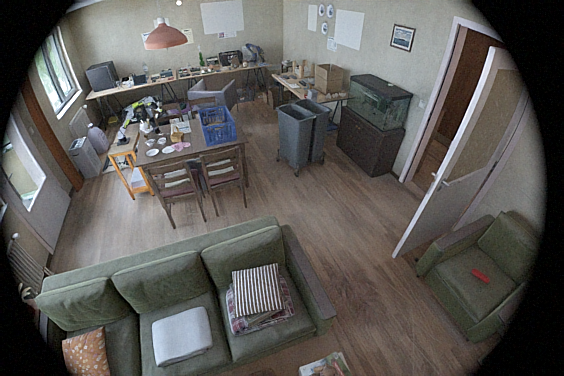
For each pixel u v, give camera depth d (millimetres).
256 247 1615
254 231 1707
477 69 2975
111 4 3900
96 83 4277
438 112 2539
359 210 2873
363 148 3215
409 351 1724
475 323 1575
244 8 4831
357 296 2073
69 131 3513
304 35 4578
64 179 3115
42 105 2812
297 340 1647
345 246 2501
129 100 5203
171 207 2996
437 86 2320
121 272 1455
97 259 2429
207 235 1746
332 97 3599
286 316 1540
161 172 2181
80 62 4306
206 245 1683
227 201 3049
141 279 1433
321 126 3052
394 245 2484
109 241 2610
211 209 2952
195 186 2483
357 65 3421
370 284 2144
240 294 1442
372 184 3216
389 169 3301
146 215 2903
